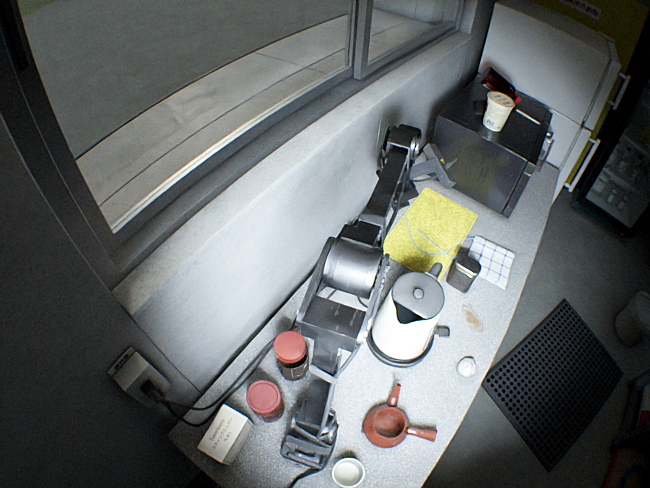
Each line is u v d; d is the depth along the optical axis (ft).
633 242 7.997
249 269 2.815
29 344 1.276
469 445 5.224
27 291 1.183
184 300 2.274
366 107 2.961
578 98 4.151
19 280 1.126
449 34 4.242
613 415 5.293
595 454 4.878
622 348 6.151
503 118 3.526
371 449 2.670
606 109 6.575
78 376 1.661
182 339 2.465
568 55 3.820
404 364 3.030
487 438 5.278
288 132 2.605
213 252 2.303
